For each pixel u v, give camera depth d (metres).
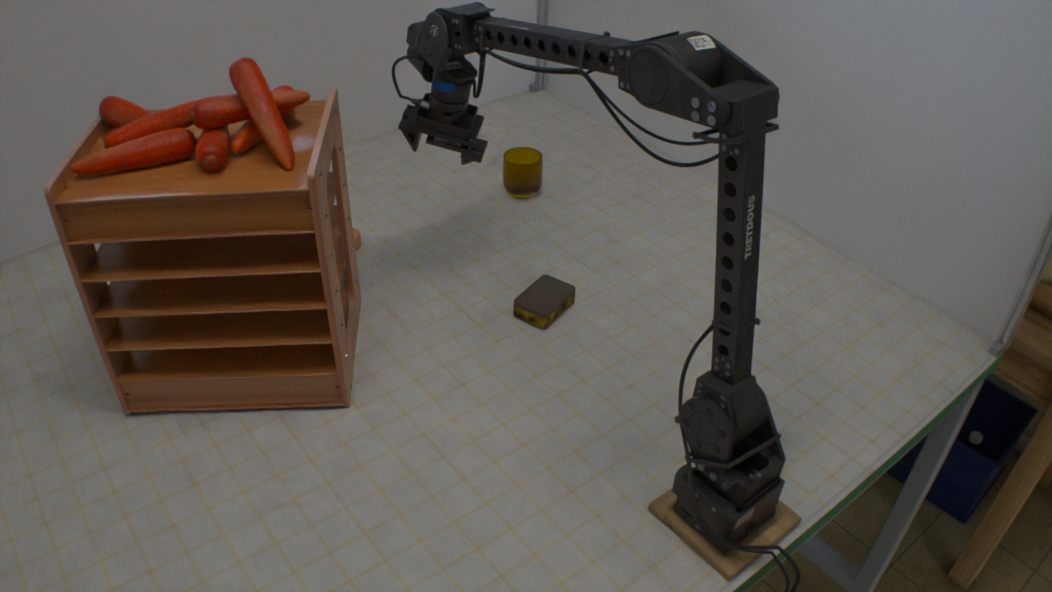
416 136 1.233
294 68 1.619
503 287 1.389
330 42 1.639
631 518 1.013
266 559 0.948
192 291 1.056
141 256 1.018
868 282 1.428
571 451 1.100
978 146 1.204
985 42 1.129
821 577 1.986
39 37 1.268
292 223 0.962
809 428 1.141
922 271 1.375
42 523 0.966
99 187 0.931
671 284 1.407
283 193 0.936
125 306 1.028
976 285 1.296
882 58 1.284
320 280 1.081
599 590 0.929
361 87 1.743
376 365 1.227
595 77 1.887
